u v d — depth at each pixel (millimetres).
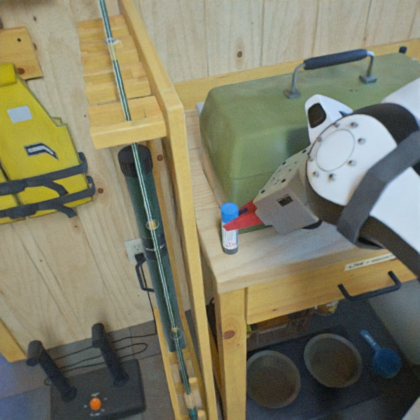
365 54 618
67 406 1295
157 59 495
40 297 1330
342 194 282
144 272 1391
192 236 542
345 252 647
